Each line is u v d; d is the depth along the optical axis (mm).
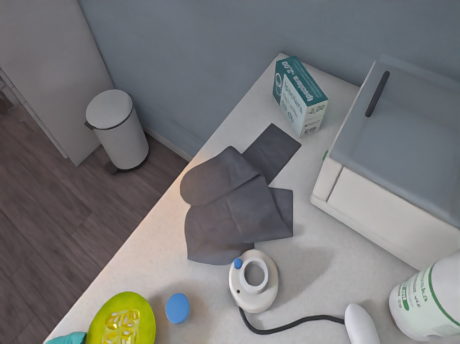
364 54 626
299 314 413
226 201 515
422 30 530
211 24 858
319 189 463
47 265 1344
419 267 430
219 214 501
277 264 454
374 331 378
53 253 1375
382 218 412
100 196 1544
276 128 608
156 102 1438
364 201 413
